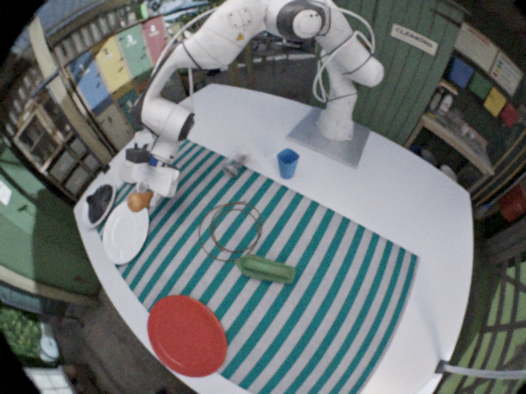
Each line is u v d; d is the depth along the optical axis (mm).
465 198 598
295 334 377
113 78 997
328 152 681
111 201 531
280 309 414
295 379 303
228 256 487
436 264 450
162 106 334
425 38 505
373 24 655
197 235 517
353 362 320
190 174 640
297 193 598
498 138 704
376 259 478
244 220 546
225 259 482
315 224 541
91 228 500
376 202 584
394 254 483
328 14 244
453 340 279
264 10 216
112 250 450
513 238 661
